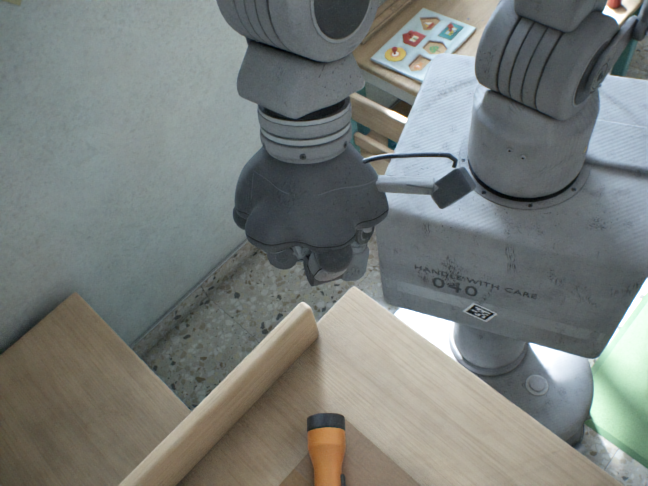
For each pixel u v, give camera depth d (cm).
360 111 153.8
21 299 136.7
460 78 93.9
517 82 67.0
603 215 77.6
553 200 79.5
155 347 181.4
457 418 68.6
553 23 62.6
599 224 77.0
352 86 36.8
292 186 38.0
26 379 132.4
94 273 149.1
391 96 208.6
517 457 65.5
